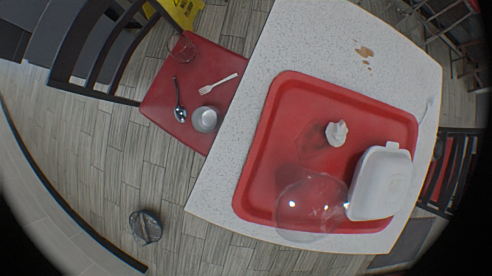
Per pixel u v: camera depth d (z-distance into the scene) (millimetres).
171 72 611
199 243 865
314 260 771
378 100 269
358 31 320
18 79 1274
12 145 896
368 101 270
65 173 999
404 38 310
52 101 1148
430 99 272
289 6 339
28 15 368
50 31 508
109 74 1034
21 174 747
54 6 481
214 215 265
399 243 676
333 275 704
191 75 604
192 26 1174
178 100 577
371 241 217
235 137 294
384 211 171
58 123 1098
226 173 282
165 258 834
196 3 1108
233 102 306
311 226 232
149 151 1018
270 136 288
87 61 808
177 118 568
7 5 255
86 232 799
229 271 797
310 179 267
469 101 851
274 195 265
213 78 597
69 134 1071
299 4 339
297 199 260
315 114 290
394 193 176
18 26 338
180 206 933
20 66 1312
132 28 1212
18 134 1100
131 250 846
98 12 336
